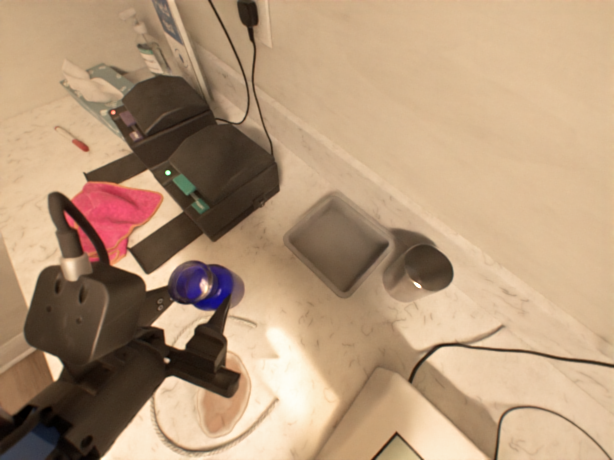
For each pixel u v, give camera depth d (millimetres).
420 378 340
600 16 156
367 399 284
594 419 320
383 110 323
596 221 224
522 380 341
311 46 347
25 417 127
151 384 165
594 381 312
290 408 321
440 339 365
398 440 248
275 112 497
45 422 120
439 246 374
